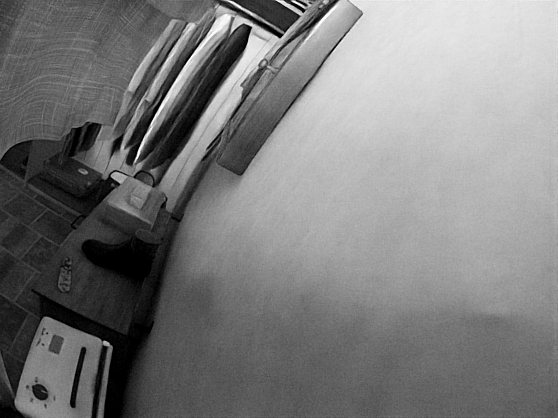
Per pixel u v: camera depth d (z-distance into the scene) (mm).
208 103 1795
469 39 147
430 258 118
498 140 105
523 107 94
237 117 743
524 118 92
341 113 294
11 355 516
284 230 273
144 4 167
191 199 1433
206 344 297
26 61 78
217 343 272
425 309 106
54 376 363
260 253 295
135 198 1059
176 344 407
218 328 290
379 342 117
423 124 165
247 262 314
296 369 153
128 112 1398
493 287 81
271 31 1616
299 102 483
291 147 385
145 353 639
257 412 156
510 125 100
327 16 404
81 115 198
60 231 1244
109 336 667
